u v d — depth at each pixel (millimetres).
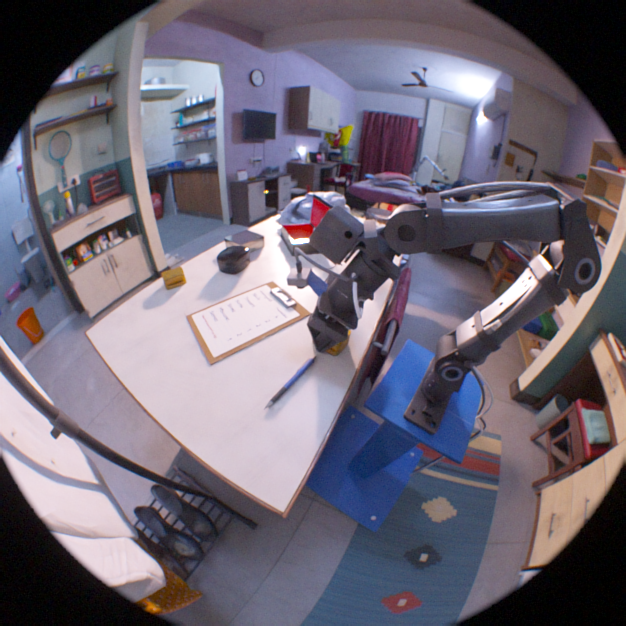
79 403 862
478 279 2316
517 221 186
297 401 362
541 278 205
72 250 1160
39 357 982
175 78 2264
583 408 531
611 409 351
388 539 607
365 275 320
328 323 368
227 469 264
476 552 464
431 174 5148
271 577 470
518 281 256
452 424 376
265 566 508
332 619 308
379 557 545
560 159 1283
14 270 1445
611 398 377
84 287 1222
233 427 316
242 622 259
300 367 416
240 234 769
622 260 378
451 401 417
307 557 556
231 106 2052
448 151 4559
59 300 1531
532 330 1410
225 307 524
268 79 2246
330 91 3677
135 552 125
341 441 956
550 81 645
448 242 242
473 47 929
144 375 361
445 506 691
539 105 1043
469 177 3514
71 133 735
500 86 1484
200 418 319
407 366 489
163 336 442
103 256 1314
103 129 988
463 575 384
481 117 2695
